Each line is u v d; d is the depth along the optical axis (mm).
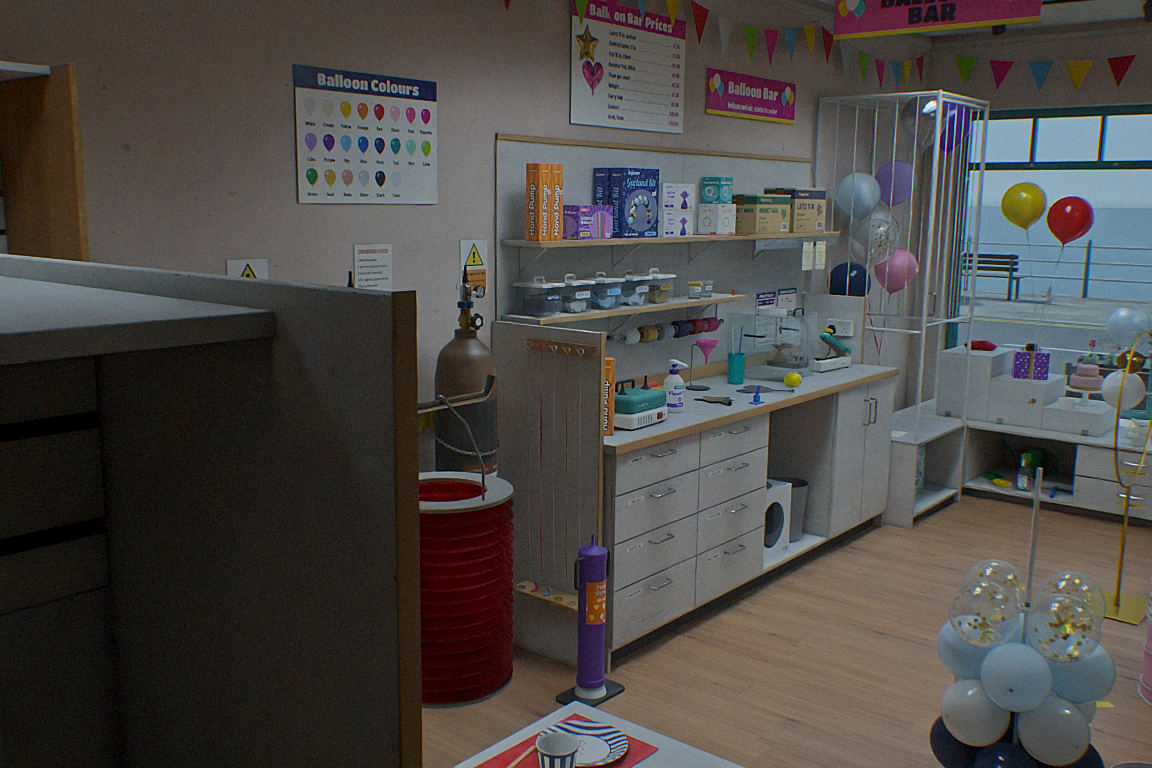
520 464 4262
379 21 3665
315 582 793
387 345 707
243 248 3362
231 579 867
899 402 7594
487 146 4136
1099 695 3130
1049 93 6820
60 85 2508
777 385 5326
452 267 4069
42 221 2653
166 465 911
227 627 881
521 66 4228
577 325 4674
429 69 3864
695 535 4505
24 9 2779
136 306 796
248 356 812
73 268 974
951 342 7561
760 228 5387
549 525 4202
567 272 4578
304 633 810
